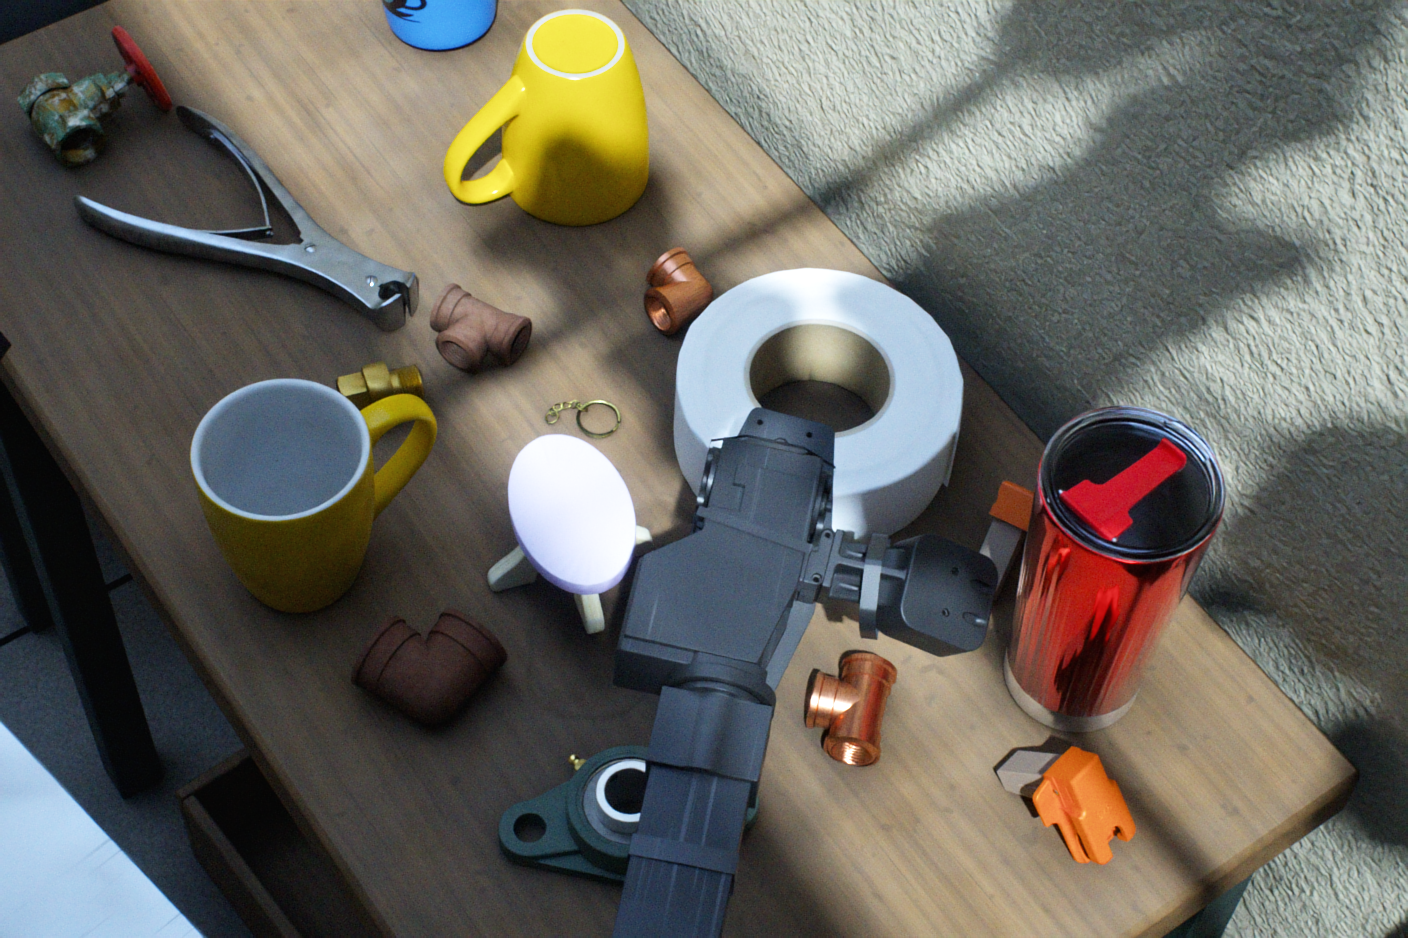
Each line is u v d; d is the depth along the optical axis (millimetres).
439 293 1356
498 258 1374
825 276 1307
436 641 1175
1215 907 1299
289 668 1202
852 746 1187
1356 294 1061
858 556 1080
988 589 1079
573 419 1306
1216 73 1073
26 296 1339
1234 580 1256
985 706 1209
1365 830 1260
